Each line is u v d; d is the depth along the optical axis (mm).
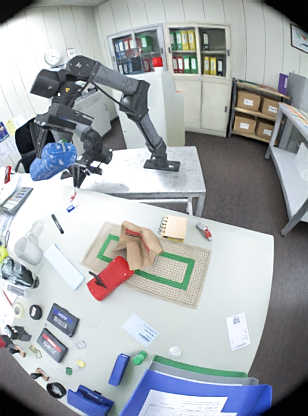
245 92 1607
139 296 400
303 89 910
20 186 840
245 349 252
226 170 1732
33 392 411
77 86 306
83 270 464
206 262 432
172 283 409
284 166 1348
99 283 362
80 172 661
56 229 579
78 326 350
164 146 705
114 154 951
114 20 1367
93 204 635
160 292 398
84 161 639
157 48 1726
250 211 1347
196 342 299
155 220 549
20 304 385
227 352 261
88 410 135
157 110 1351
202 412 99
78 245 523
